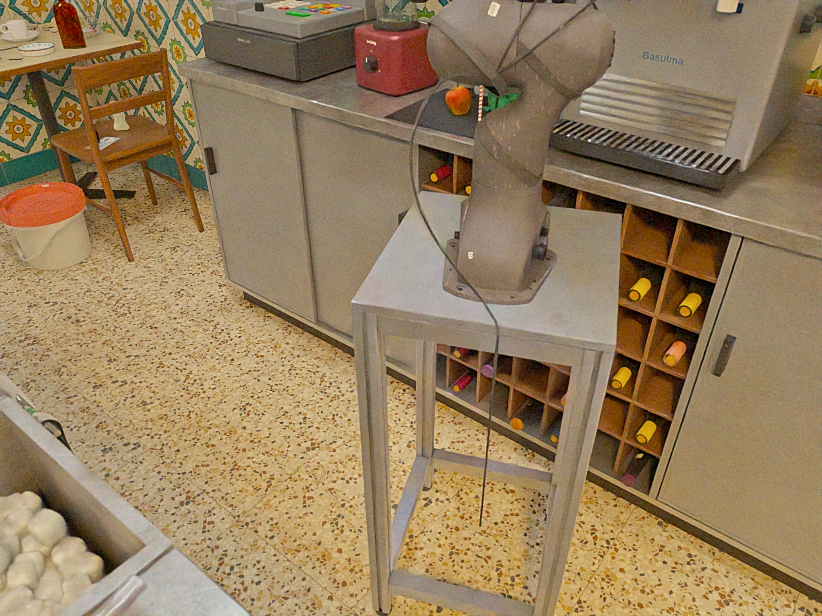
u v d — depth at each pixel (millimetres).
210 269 2713
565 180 1317
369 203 1778
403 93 1692
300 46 1732
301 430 1958
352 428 1964
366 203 1786
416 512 1714
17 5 3148
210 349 2277
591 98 1357
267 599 1516
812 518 1352
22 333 2357
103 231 2988
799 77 1341
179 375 2165
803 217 1132
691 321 1354
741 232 1146
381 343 1045
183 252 2829
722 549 1610
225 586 1543
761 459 1363
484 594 1376
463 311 960
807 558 1405
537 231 1002
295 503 1739
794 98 1387
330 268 2027
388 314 976
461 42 863
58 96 3446
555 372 1653
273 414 2013
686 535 1653
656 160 1232
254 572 1573
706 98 1221
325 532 1664
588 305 971
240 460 1862
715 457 1433
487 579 1555
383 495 1228
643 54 1254
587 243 1124
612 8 1251
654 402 1515
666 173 1232
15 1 3135
